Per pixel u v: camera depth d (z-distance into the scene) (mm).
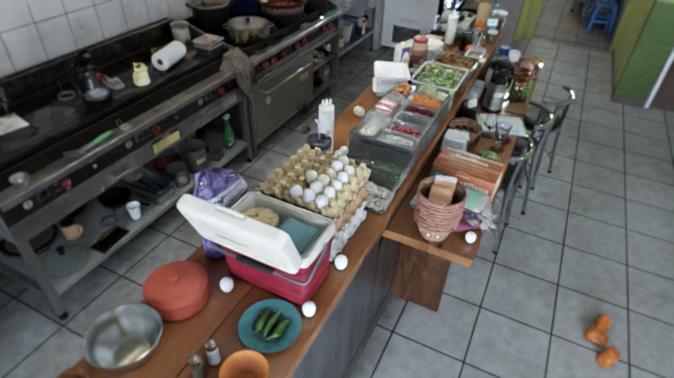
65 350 2285
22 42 2446
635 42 4592
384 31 5671
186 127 2810
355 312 1910
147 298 1316
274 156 3749
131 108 2437
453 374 2276
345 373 2122
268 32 3307
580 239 3111
